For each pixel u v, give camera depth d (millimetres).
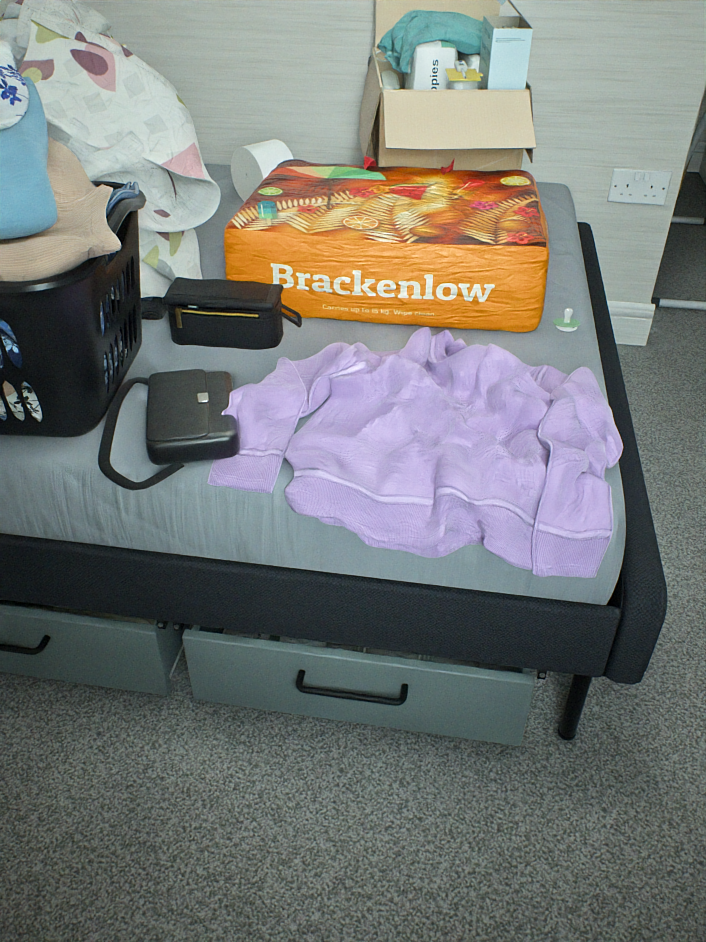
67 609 1406
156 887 1105
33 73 1331
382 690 1231
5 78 1022
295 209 1413
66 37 1361
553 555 1024
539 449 1049
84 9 1798
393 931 1061
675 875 1120
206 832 1167
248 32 2005
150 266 1395
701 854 1144
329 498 1044
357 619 1141
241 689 1289
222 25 2005
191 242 1458
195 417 1100
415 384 1133
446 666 1189
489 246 1305
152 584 1167
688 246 2912
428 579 1094
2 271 946
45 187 990
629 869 1127
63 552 1156
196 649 1245
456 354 1214
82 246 949
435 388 1128
